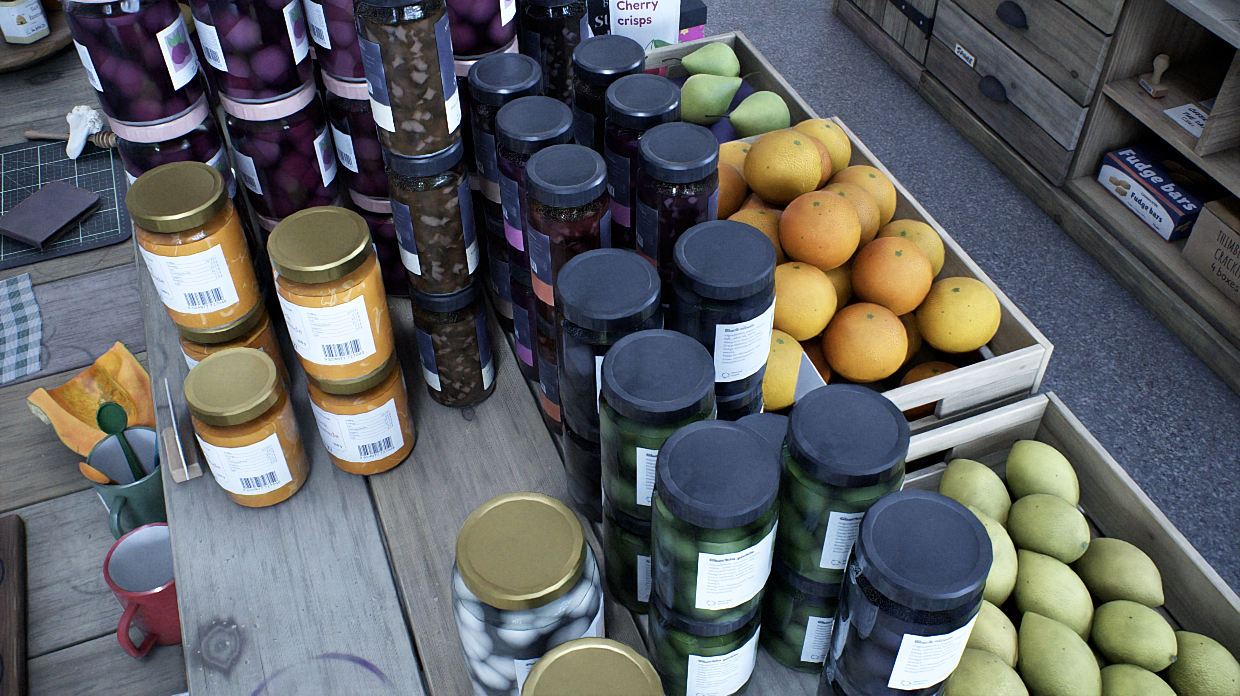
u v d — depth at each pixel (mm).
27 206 1547
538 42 921
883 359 1017
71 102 1762
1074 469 1060
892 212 1188
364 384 785
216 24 773
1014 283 2371
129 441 1162
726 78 1414
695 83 1400
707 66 1456
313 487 847
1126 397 2138
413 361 940
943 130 2773
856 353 1017
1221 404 2123
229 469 797
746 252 710
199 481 853
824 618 679
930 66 2808
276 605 775
